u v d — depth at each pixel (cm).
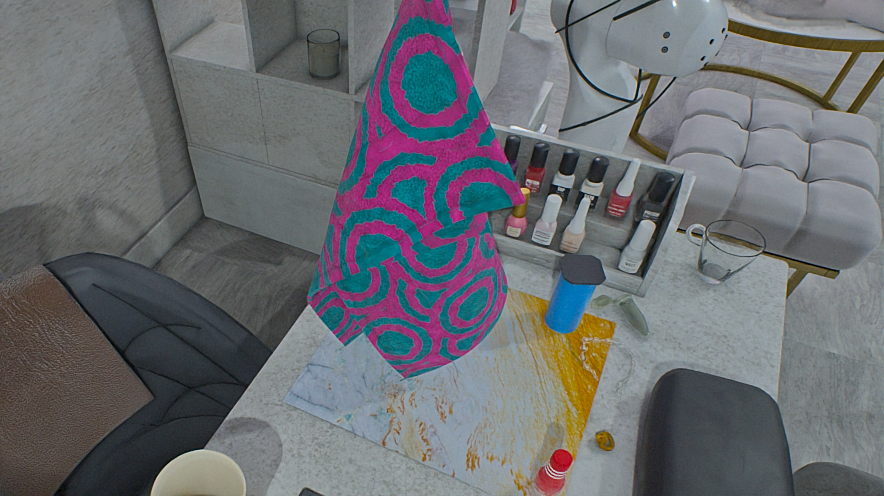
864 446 137.9
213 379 87.6
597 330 68.8
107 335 76.7
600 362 66.0
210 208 200.1
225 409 93.3
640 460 56.5
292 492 58.9
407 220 42.4
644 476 54.1
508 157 76.7
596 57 89.0
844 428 141.0
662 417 56.8
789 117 144.8
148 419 89.0
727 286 72.2
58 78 136.5
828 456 136.9
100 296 73.2
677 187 71.6
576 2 85.9
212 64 155.5
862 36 158.6
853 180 129.5
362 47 135.7
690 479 51.7
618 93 91.0
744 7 170.1
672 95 235.5
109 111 153.5
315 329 71.8
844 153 134.6
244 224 197.2
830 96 222.3
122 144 161.6
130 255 178.3
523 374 65.6
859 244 121.4
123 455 89.8
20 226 141.7
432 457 60.0
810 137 142.7
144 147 169.6
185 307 78.3
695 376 58.6
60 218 151.7
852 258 123.9
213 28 168.4
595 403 63.1
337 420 63.4
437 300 53.5
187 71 161.9
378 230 43.1
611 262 74.5
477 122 36.0
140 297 74.8
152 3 153.3
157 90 166.1
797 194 127.3
